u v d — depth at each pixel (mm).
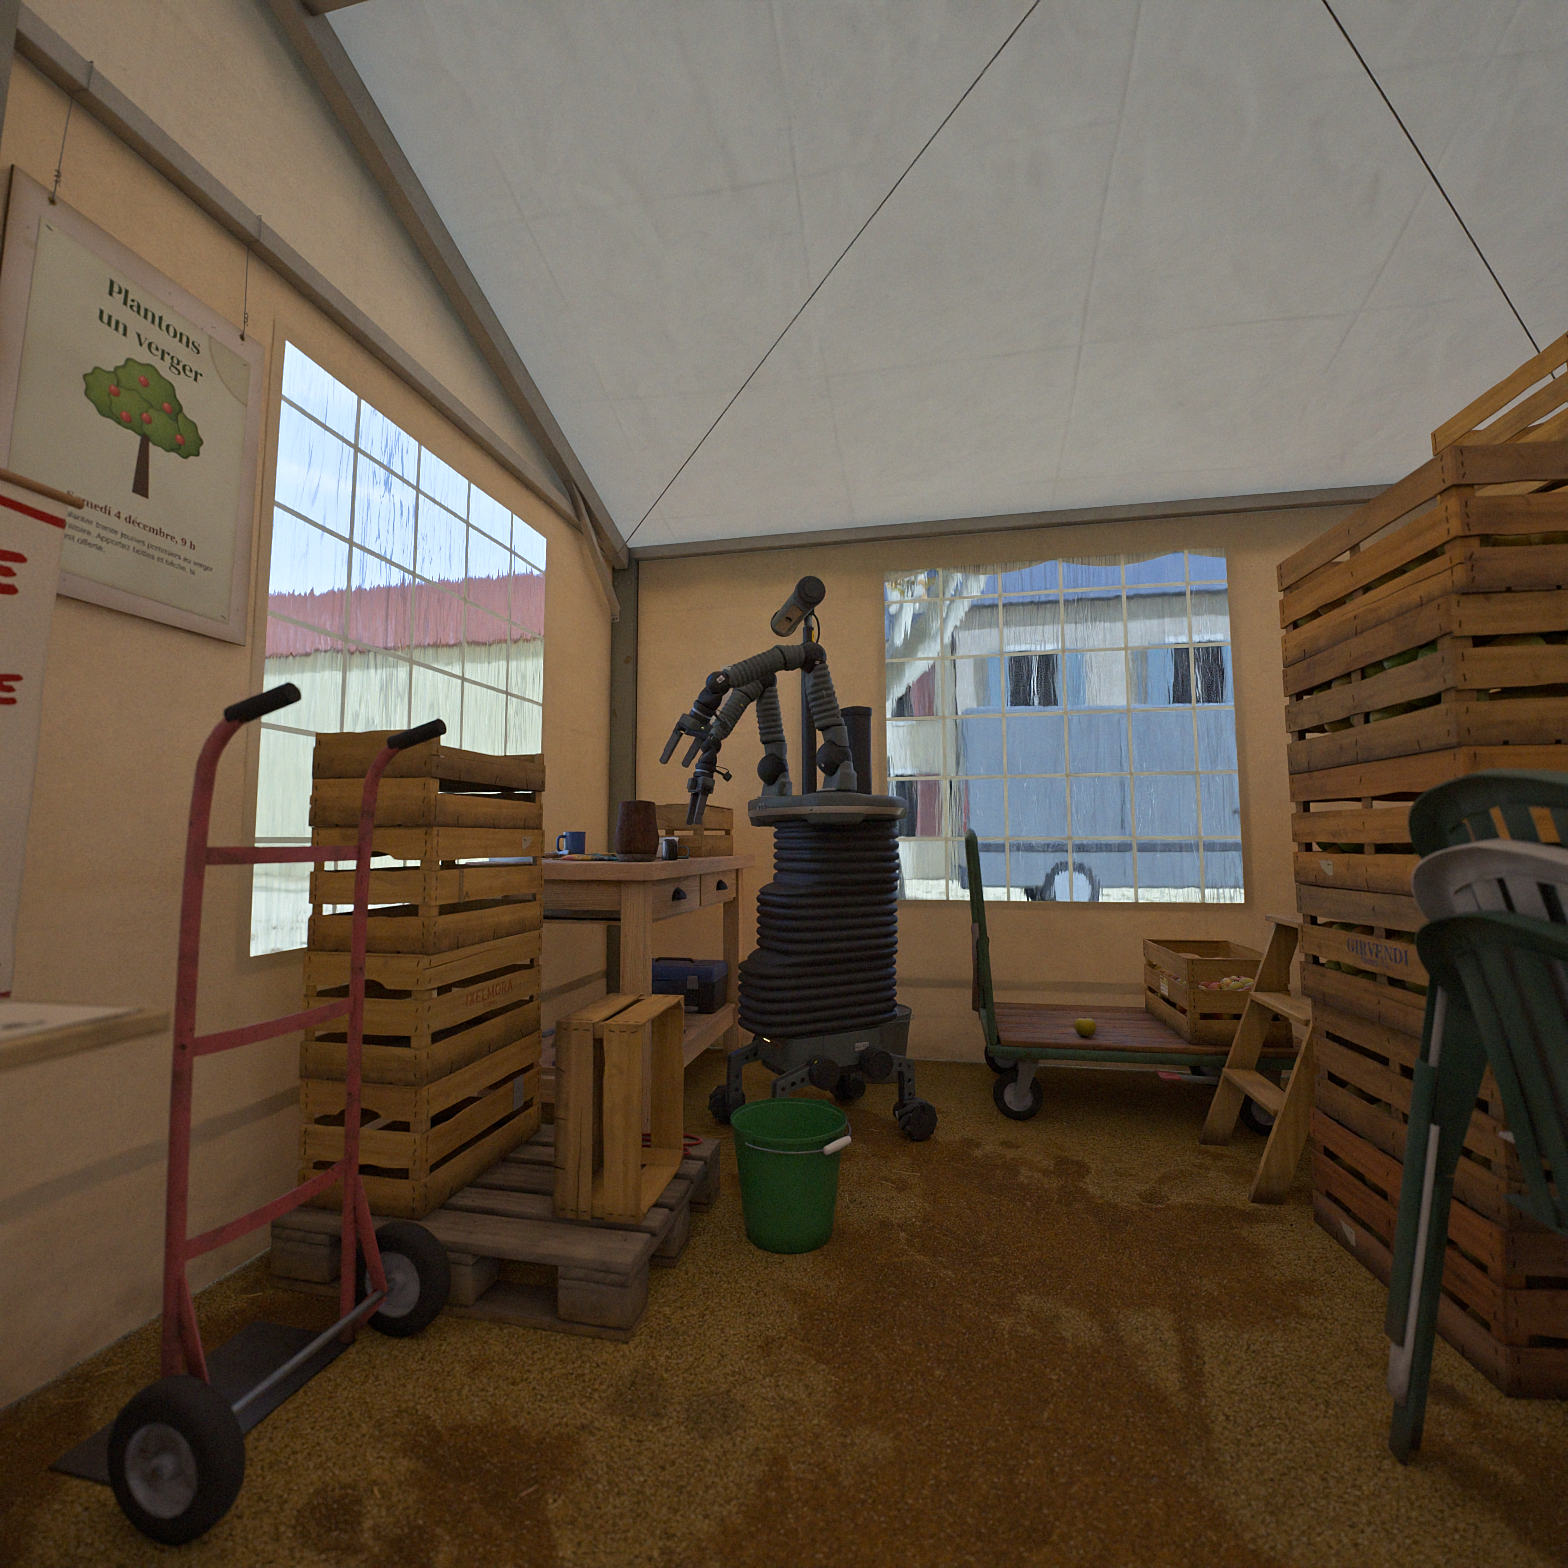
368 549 2049
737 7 1738
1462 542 1316
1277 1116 1902
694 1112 2561
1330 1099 1744
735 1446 1132
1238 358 2474
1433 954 1085
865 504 3236
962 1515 1009
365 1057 1582
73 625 1324
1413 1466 1070
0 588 1144
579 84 1900
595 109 1948
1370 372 2489
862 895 2371
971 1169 2104
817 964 2292
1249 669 3033
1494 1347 1226
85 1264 1317
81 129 1330
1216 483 2999
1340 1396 1214
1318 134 1879
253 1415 1176
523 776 1981
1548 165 1900
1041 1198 1927
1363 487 2938
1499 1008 949
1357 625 1595
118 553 1382
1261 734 3005
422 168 2110
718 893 2929
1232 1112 2245
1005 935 3148
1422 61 1729
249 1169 1646
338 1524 991
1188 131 1893
